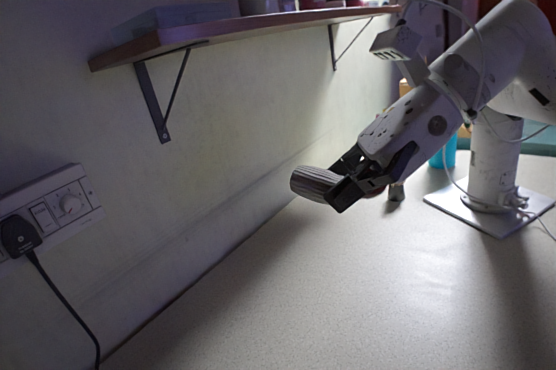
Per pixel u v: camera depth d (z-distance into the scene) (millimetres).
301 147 861
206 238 632
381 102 1293
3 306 358
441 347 384
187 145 564
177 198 563
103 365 459
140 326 535
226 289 572
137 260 516
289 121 800
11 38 326
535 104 292
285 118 785
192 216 596
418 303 457
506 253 502
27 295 383
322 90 907
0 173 344
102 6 408
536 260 470
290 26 505
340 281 533
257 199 742
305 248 635
